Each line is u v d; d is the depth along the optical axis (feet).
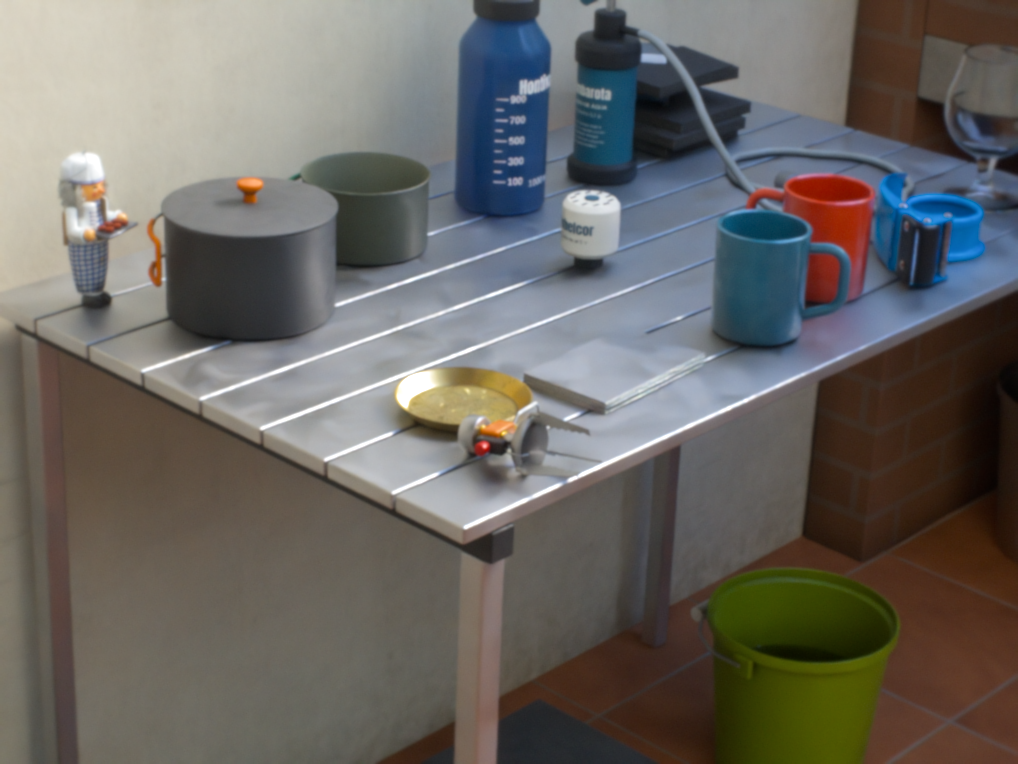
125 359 5.899
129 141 6.590
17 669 6.910
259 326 6.018
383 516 7.970
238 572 7.506
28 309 6.188
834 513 9.987
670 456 8.857
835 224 6.318
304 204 6.119
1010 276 6.693
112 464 6.937
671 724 8.695
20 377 6.563
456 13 7.445
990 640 9.373
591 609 9.115
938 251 6.793
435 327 6.174
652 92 7.523
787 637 8.554
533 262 6.659
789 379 5.934
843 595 8.429
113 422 6.886
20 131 6.291
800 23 8.920
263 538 7.545
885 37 9.097
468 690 5.394
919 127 9.167
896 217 6.628
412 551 8.151
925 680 9.061
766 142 7.811
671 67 7.690
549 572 8.820
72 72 6.360
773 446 9.758
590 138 7.288
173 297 6.096
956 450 10.281
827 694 7.936
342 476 5.358
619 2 8.051
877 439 9.712
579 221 6.526
